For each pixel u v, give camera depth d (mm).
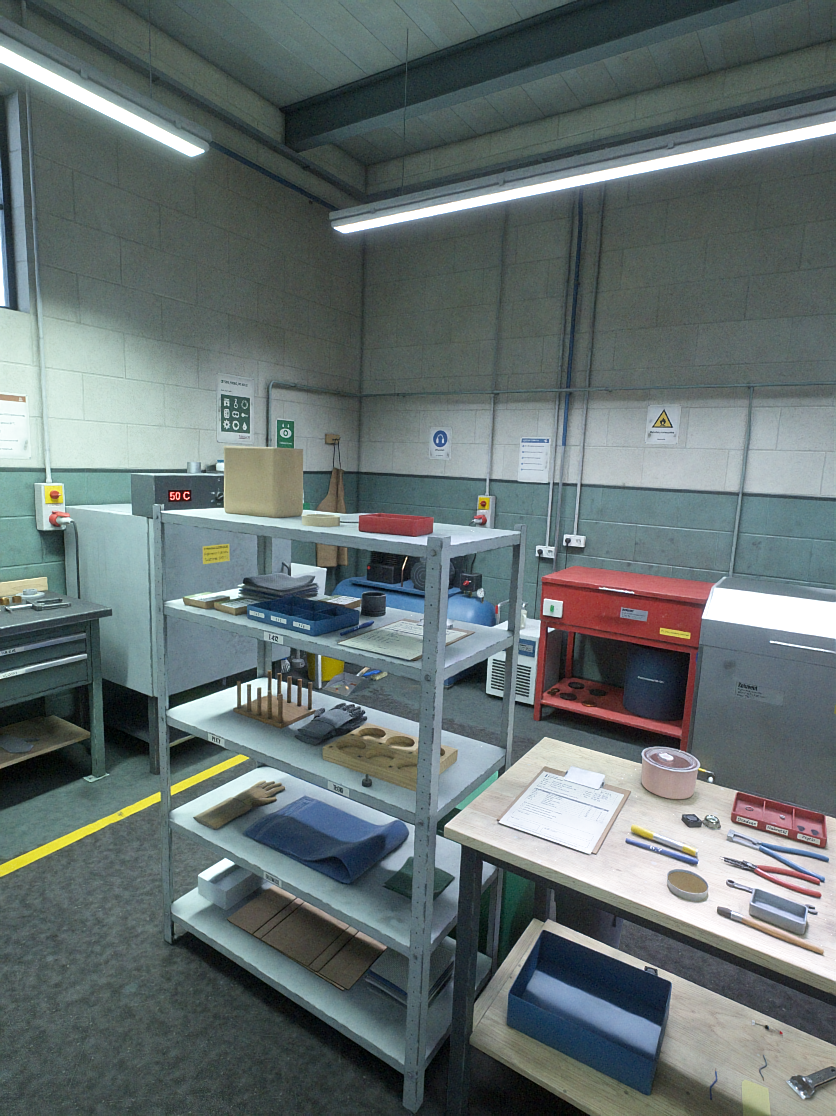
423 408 5046
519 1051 1502
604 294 4192
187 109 3730
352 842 1927
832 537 3655
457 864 1869
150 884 2402
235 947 1955
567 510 4496
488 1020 1583
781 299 3659
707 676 3037
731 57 3571
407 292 5006
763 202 3653
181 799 2998
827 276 3530
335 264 4923
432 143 4671
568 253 4268
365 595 1887
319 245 4755
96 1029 1794
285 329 4576
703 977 2065
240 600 1921
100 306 3445
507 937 2098
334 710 1961
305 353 4771
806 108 2479
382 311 5153
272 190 4325
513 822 1457
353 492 5447
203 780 3179
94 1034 1779
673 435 4056
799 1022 1909
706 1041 1548
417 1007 1548
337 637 1654
